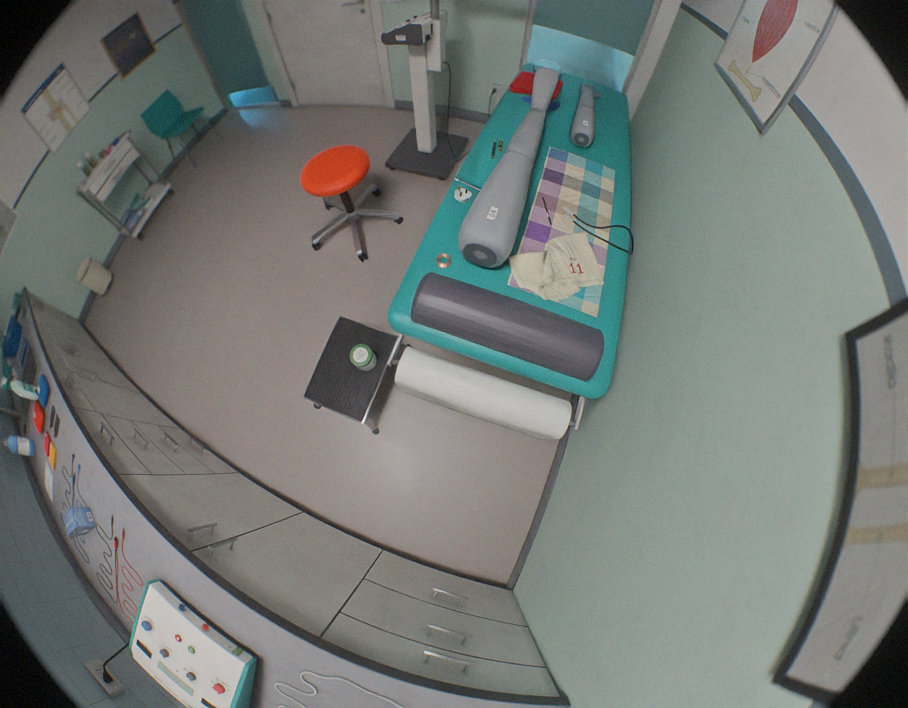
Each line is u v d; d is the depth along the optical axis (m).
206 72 1.762
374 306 1.617
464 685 0.447
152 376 1.491
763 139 0.370
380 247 1.724
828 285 0.234
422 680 0.422
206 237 1.797
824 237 0.236
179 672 0.251
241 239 1.772
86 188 1.019
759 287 0.418
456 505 1.339
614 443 0.891
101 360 1.268
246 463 1.369
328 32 1.459
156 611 0.335
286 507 1.172
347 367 1.299
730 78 0.440
